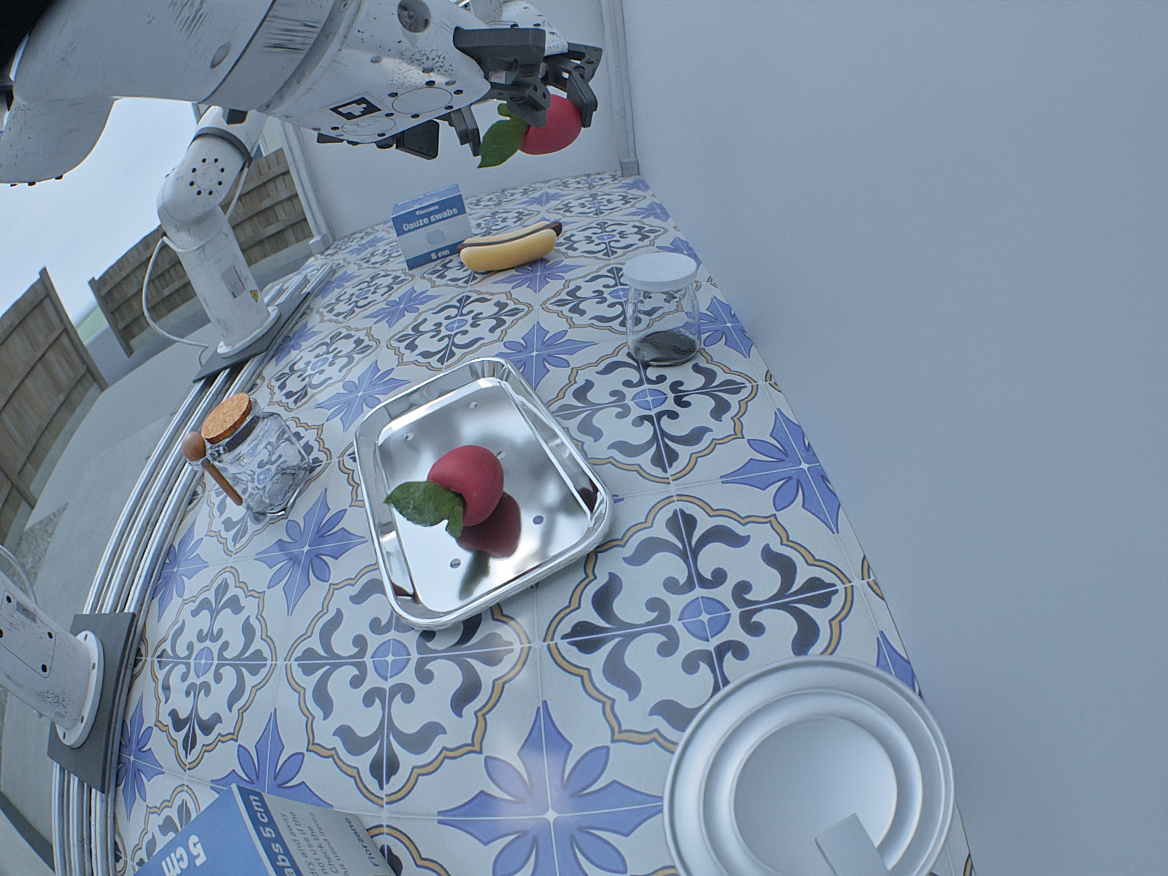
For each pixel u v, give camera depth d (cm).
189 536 33.8
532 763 22.0
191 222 38.5
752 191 34.2
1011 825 13.2
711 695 23.8
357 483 36.0
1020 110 8.5
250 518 34.6
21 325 143.9
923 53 11.1
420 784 21.1
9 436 144.8
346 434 40.5
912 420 21.0
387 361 48.0
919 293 18.0
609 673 25.1
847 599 26.6
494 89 18.6
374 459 37.0
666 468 34.3
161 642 26.1
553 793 20.9
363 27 10.1
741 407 37.9
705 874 10.4
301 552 31.8
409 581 29.3
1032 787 12.4
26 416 170.1
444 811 20.1
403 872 17.6
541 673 25.3
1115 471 9.4
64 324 214.1
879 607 26.0
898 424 22.3
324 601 28.8
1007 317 13.1
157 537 31.4
